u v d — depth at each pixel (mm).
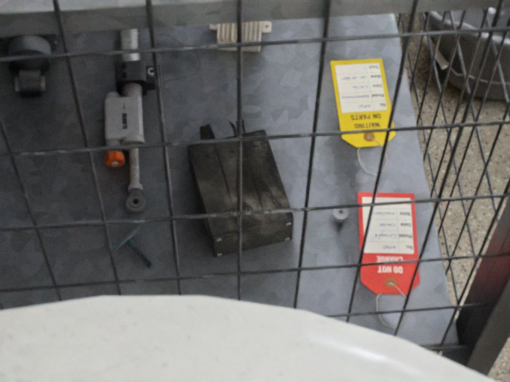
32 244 1133
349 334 369
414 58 2092
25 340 358
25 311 374
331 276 1118
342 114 1220
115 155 1164
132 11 607
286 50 1267
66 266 1120
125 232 1141
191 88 1238
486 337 1017
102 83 1239
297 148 1198
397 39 1278
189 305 374
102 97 1229
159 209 1156
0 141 1197
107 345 352
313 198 1166
